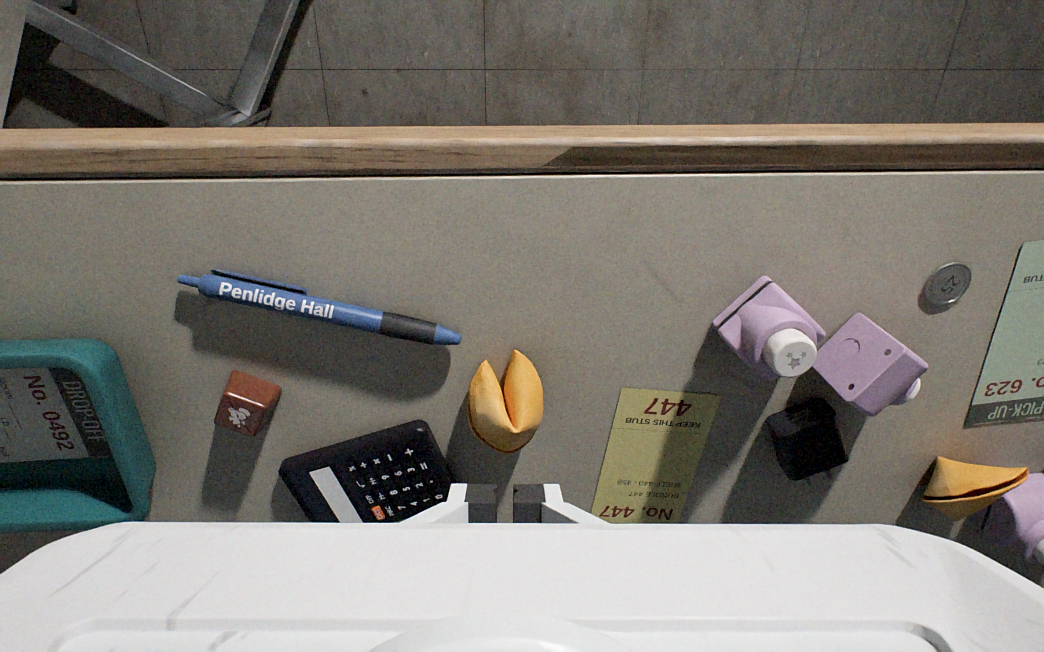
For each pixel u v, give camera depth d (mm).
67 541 123
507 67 1099
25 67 1050
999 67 1155
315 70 1082
